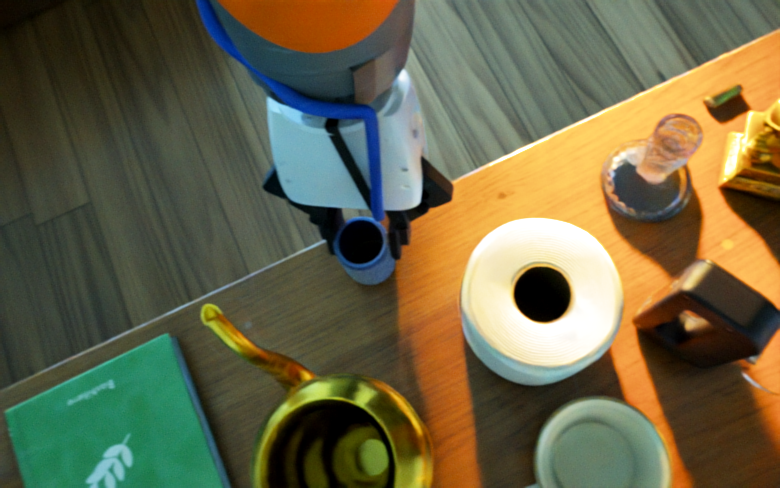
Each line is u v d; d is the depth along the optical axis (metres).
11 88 1.773
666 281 0.561
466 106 1.631
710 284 0.419
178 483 0.532
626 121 0.604
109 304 1.576
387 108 0.409
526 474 0.529
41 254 1.629
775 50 0.609
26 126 1.736
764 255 0.559
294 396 0.380
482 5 1.706
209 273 1.574
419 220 0.596
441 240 0.589
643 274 0.564
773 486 0.510
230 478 0.550
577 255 0.478
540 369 0.457
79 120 1.725
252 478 0.373
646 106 0.606
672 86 0.609
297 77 0.348
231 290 0.595
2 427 0.580
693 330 0.504
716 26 1.627
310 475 0.474
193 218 1.618
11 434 0.556
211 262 1.581
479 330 0.470
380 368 0.563
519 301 0.567
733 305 0.414
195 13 1.784
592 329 0.462
